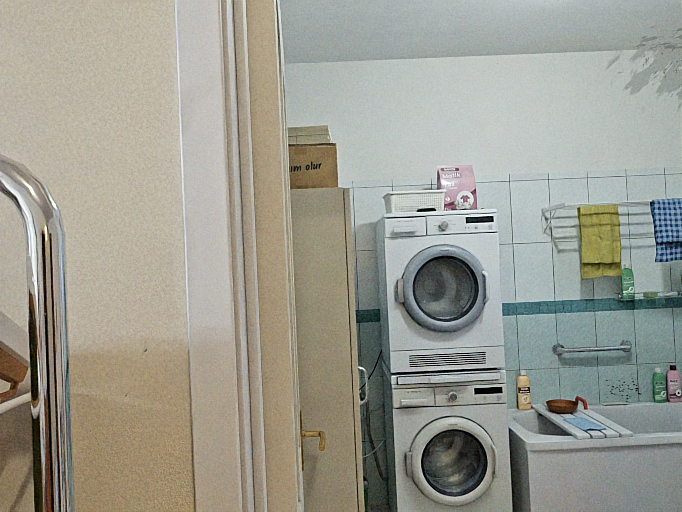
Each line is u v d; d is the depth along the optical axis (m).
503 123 3.744
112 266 0.677
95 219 0.678
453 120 3.740
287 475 0.802
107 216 0.678
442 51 3.641
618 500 2.996
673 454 3.006
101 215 0.678
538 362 3.713
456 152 3.735
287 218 1.196
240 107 0.733
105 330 0.675
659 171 3.753
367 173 3.723
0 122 0.679
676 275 3.739
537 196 3.737
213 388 0.663
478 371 3.128
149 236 0.679
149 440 0.673
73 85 0.681
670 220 3.369
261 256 0.807
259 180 0.810
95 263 0.677
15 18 0.682
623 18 3.264
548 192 3.739
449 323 3.076
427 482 3.060
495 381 3.116
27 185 0.402
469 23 3.236
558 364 3.714
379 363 3.697
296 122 3.724
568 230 3.735
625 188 3.747
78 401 0.673
